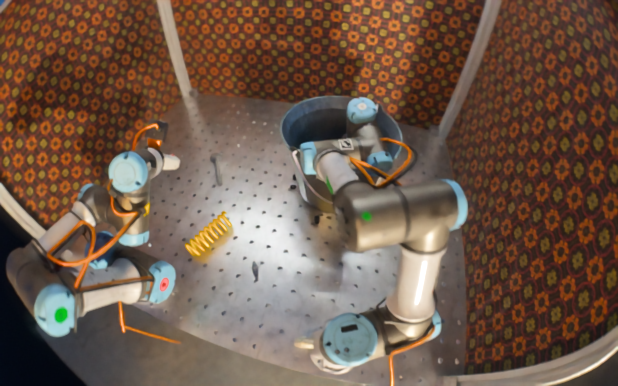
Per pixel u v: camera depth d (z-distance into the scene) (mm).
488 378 327
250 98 1143
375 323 383
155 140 464
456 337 518
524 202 428
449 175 860
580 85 242
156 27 831
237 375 1156
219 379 1133
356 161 446
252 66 1003
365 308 578
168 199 771
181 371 1136
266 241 690
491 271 500
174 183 814
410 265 338
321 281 623
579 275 227
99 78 659
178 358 1181
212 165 866
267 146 928
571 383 493
